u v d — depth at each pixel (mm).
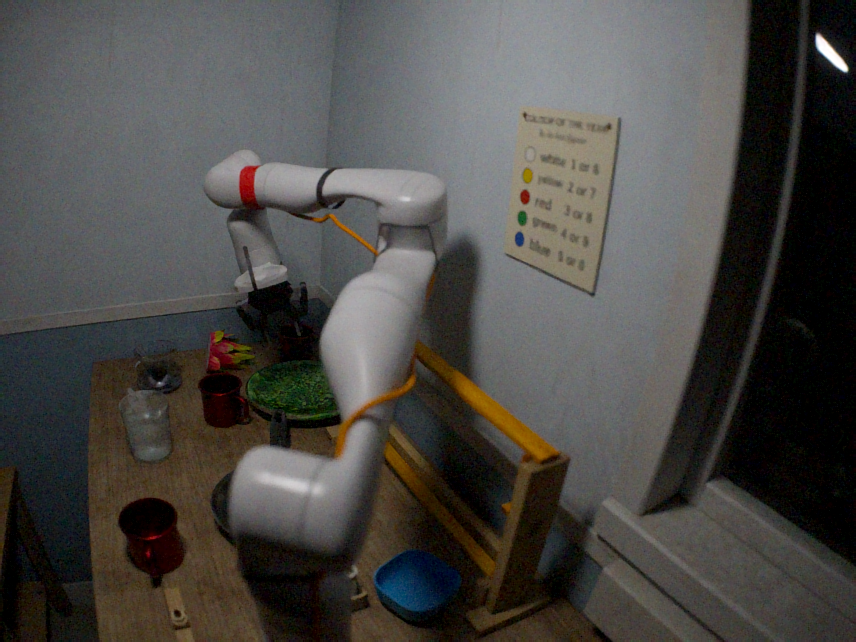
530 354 721
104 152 1028
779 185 449
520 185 689
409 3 879
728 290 485
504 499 805
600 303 601
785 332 2351
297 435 1018
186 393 1107
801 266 2191
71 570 1318
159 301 1219
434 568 702
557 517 689
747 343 508
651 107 495
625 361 576
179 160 1128
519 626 635
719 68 411
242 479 383
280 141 1232
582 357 636
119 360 1201
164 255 1191
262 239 863
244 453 942
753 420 1971
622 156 542
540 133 641
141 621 557
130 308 1185
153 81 1025
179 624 551
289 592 414
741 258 479
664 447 532
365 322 509
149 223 1145
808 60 391
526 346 727
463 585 704
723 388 540
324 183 709
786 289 2270
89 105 969
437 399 940
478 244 797
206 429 995
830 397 3283
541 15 606
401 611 619
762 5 373
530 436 591
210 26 1037
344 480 389
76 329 1132
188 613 590
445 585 687
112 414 987
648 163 513
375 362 481
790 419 2957
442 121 838
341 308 532
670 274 510
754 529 502
